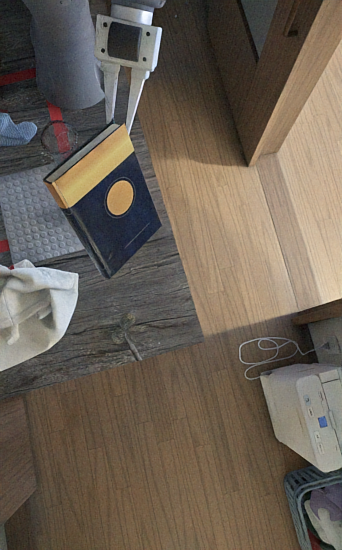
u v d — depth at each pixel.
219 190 1.916
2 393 1.016
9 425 1.519
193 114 1.991
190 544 1.626
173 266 1.083
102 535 1.629
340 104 2.012
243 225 1.885
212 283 1.831
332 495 1.458
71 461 1.681
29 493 1.558
